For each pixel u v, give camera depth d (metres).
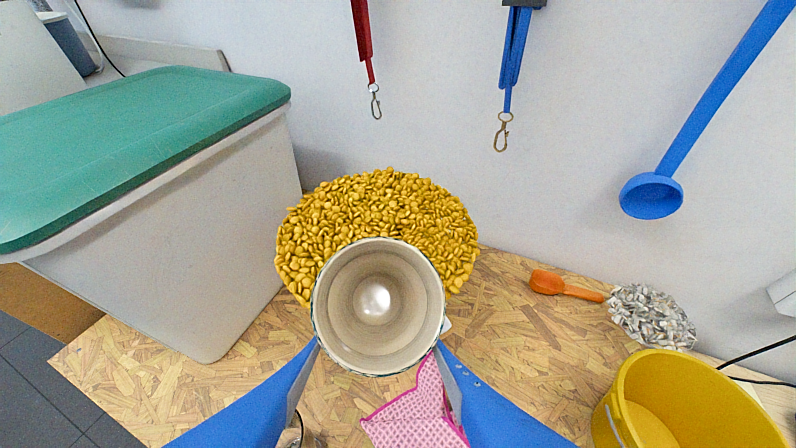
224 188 0.410
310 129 0.713
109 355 0.522
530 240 0.647
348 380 0.490
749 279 0.498
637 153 0.449
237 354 0.523
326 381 0.490
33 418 0.919
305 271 0.338
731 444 0.355
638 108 0.412
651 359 0.391
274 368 0.505
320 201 0.429
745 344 0.584
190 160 0.341
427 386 0.457
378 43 0.509
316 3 0.509
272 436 0.098
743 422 0.347
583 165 0.495
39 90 0.458
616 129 0.440
